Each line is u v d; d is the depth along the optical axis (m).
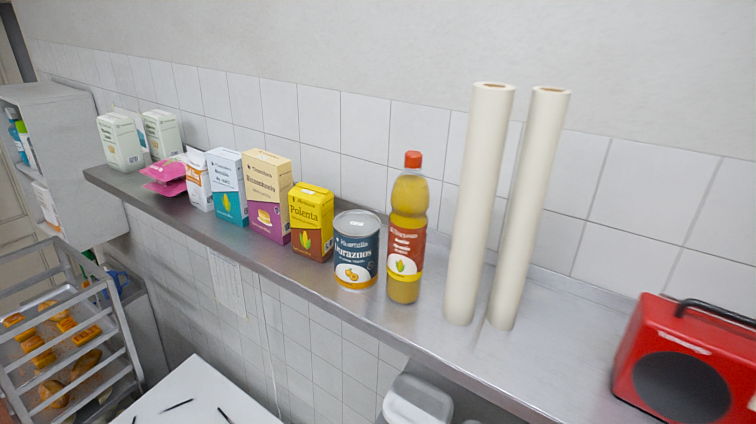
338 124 0.896
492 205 0.537
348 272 0.673
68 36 1.536
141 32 1.231
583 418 0.484
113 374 1.471
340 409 1.325
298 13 0.853
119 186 1.047
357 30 0.783
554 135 0.478
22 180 1.764
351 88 0.840
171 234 1.619
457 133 0.736
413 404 0.759
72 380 1.410
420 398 0.772
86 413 1.428
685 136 0.543
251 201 0.829
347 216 0.707
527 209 0.523
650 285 0.634
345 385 1.256
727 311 0.428
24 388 1.176
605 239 0.650
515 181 0.531
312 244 0.749
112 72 1.430
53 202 1.559
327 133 0.925
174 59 1.179
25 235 2.563
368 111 0.836
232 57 1.026
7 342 1.342
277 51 0.927
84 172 1.135
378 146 0.852
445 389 0.911
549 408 0.494
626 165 0.595
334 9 0.797
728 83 0.499
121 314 1.385
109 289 1.325
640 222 0.611
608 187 0.620
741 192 0.529
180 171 0.987
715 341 0.427
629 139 0.582
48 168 1.508
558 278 0.716
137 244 1.880
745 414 0.420
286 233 0.809
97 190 1.691
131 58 1.320
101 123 1.093
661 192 0.582
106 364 1.400
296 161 1.022
